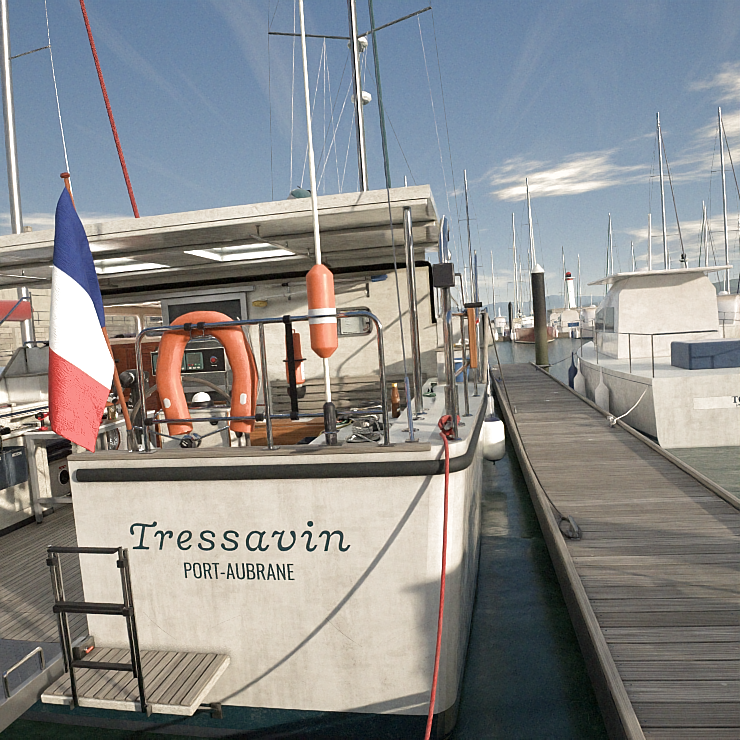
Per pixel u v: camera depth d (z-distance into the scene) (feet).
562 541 12.140
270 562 8.807
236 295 19.926
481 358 17.659
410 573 8.452
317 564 8.682
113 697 7.978
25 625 10.250
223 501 8.857
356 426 11.577
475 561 13.355
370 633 8.628
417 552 8.409
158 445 26.110
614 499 15.317
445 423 9.034
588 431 24.556
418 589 8.450
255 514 8.785
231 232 12.874
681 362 30.279
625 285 37.256
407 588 8.477
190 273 20.006
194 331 8.876
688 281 36.580
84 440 7.887
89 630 9.458
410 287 11.088
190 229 11.573
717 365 28.889
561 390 38.948
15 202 34.443
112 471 9.057
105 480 9.105
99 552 7.476
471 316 10.853
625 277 37.740
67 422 7.745
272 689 8.976
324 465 8.479
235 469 8.698
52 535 15.348
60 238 7.810
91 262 8.272
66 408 7.744
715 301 36.395
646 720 6.777
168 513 9.032
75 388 7.812
